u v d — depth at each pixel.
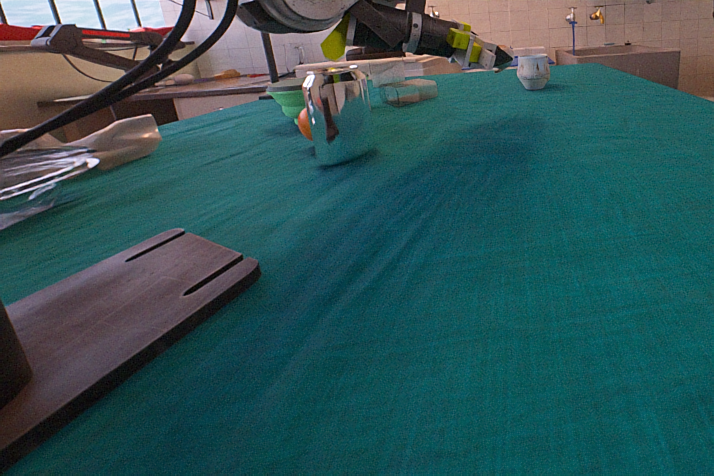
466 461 0.083
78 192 0.270
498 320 0.123
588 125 0.364
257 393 0.103
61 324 0.126
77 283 0.149
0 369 0.097
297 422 0.094
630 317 0.121
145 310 0.130
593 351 0.109
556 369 0.104
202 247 0.170
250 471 0.084
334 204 0.221
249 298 0.142
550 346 0.112
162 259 0.162
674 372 0.101
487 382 0.102
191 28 1.614
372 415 0.095
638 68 1.210
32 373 0.106
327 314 0.131
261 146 0.365
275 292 0.145
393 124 0.424
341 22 0.251
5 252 0.190
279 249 0.176
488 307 0.130
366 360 0.111
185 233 0.188
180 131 0.461
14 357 0.101
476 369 0.106
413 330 0.122
